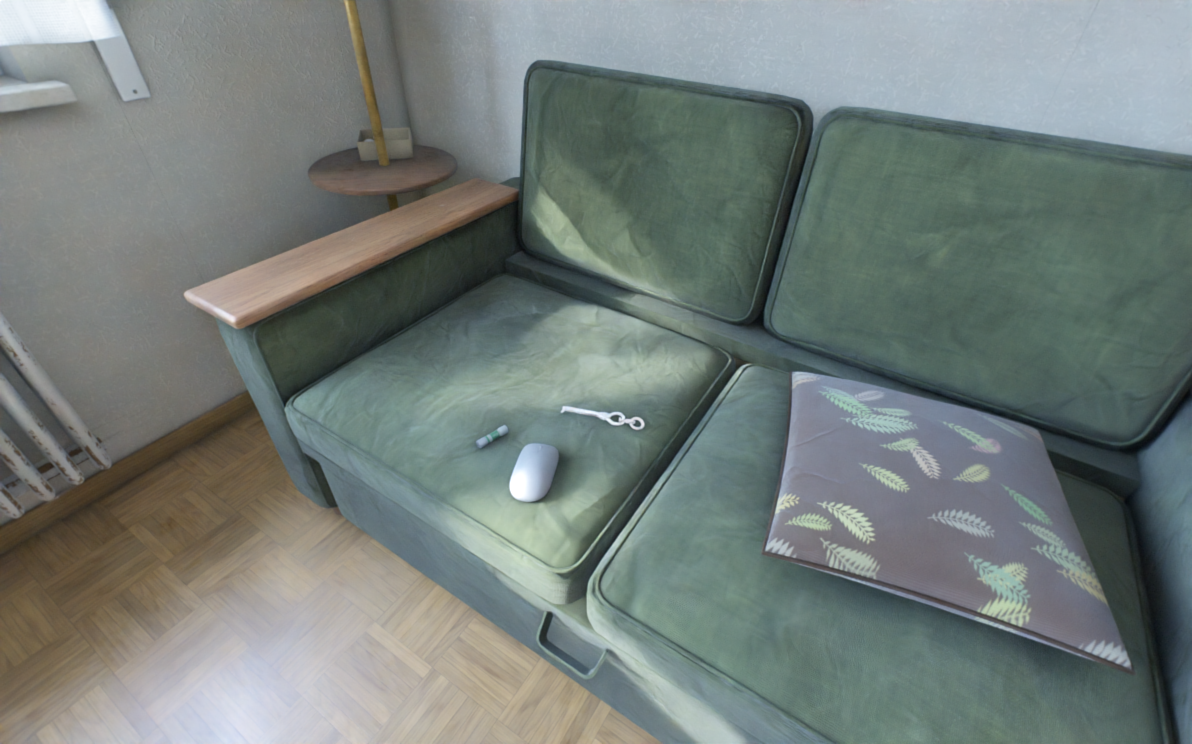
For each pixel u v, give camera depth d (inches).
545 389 39.27
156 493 51.81
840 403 32.50
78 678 38.91
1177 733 23.72
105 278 46.31
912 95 38.65
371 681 39.36
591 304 48.49
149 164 46.23
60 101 38.80
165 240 49.07
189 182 49.13
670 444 35.87
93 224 44.45
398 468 33.42
